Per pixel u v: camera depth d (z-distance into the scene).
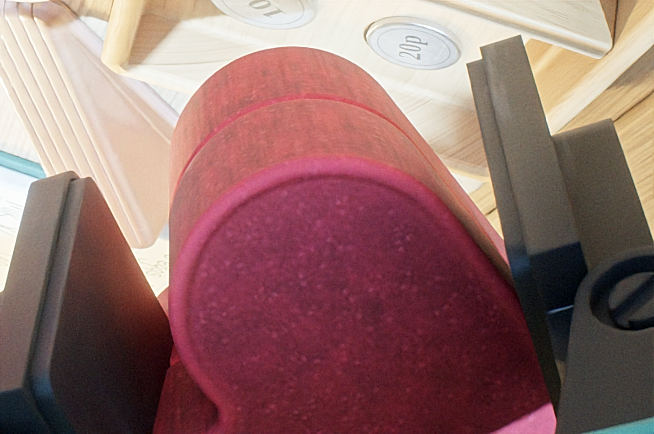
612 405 0.105
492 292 0.145
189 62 0.317
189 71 0.316
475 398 0.148
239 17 0.308
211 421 0.153
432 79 0.313
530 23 0.250
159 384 0.169
